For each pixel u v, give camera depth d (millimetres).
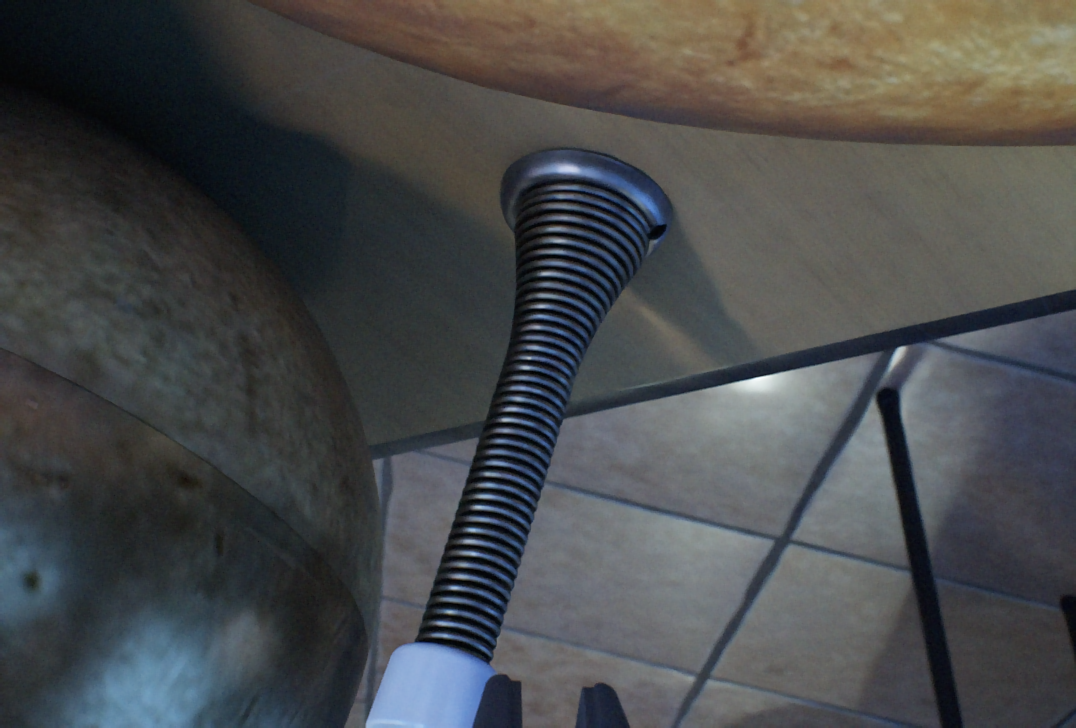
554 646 2341
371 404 312
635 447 1820
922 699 2231
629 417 1769
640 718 2508
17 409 184
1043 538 1800
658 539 1994
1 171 198
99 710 189
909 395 1622
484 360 290
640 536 1997
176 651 195
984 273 240
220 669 200
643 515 1950
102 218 202
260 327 215
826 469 1777
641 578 2095
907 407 1640
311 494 214
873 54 142
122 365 193
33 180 200
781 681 2278
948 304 248
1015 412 1607
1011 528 1797
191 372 200
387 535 2147
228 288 213
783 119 154
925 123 150
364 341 293
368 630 236
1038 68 139
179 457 196
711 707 2412
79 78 246
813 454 1754
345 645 225
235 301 213
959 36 139
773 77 148
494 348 286
